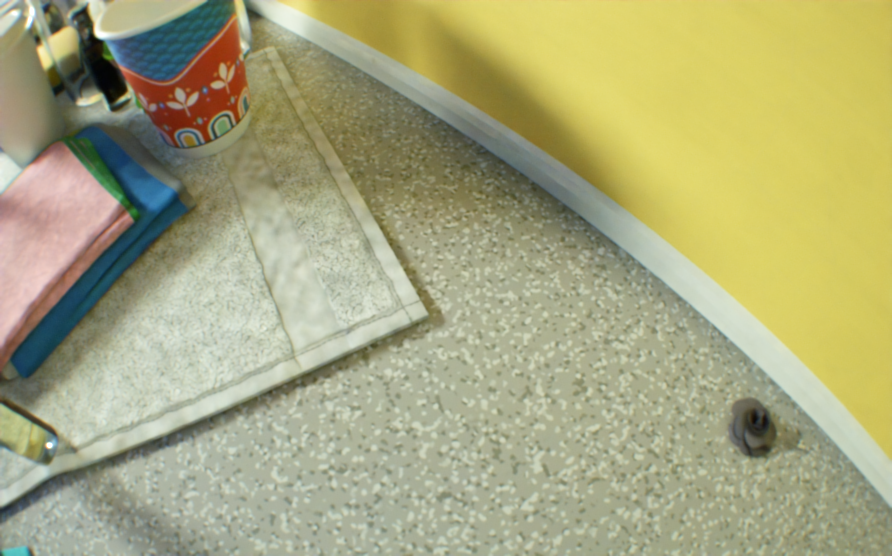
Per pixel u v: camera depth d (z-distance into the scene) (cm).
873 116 11.9
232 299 25.4
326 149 30.5
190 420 22.1
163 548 19.3
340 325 24.7
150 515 20.0
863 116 12.3
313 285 25.8
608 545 19.9
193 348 24.0
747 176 18.7
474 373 23.9
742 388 23.3
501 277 26.5
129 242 25.6
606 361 24.2
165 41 21.4
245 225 27.7
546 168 28.2
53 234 25.1
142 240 26.1
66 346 23.8
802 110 14.5
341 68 35.4
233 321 24.7
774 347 22.4
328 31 35.1
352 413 23.0
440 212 28.5
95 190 26.7
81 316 24.3
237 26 25.7
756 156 17.7
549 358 24.3
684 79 18.2
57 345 23.5
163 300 25.3
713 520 20.1
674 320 25.3
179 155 30.4
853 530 18.7
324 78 34.8
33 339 22.7
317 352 24.0
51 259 24.2
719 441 22.0
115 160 29.1
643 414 22.8
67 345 23.8
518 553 19.9
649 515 20.4
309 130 31.4
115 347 23.9
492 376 23.9
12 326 21.9
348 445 22.2
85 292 24.2
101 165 28.4
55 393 22.4
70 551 18.5
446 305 25.7
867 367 17.9
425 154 30.7
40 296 22.9
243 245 27.0
